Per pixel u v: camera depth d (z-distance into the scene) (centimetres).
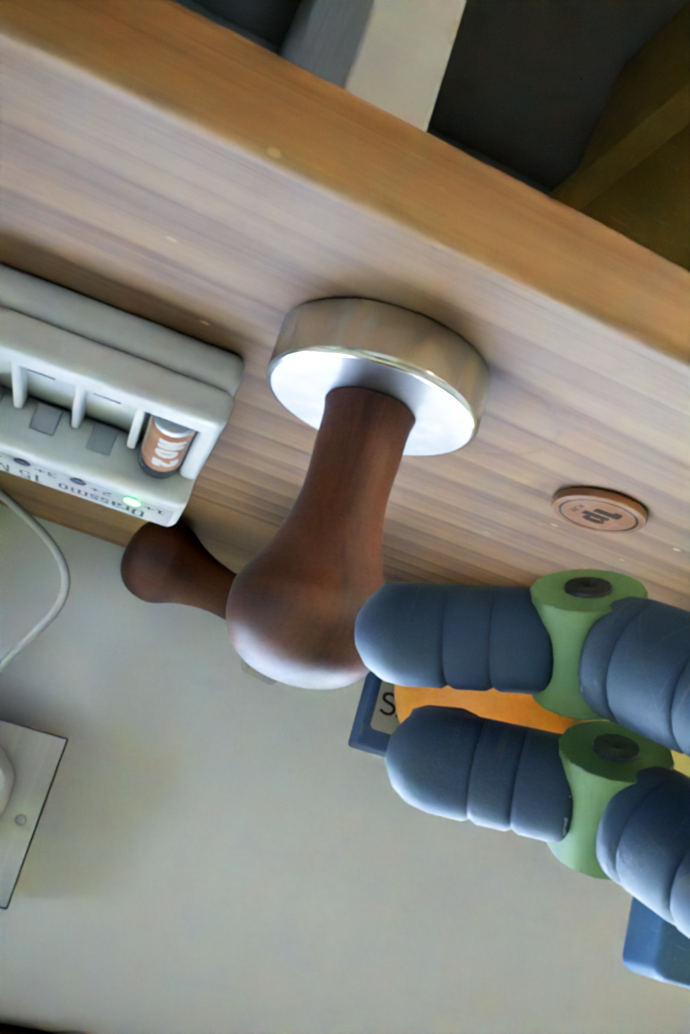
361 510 25.0
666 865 11.4
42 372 28.3
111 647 57.6
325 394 26.9
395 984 59.8
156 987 54.8
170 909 55.9
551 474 31.9
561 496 32.7
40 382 32.5
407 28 24.5
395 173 21.6
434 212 21.8
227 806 58.2
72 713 56.1
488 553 40.9
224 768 58.6
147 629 58.6
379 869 60.8
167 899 56.0
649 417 26.8
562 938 64.4
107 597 58.1
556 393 26.9
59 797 55.0
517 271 22.4
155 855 56.2
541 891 64.5
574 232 23.2
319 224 22.4
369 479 25.4
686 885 11.2
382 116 21.8
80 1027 53.2
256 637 23.5
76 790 55.3
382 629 13.1
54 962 53.2
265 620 23.3
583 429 28.4
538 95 64.8
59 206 24.5
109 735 56.6
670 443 27.9
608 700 12.1
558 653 12.6
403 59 24.2
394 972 59.9
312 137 21.0
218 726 59.0
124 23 20.0
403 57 24.2
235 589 24.3
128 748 56.8
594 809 12.4
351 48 24.9
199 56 20.4
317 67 32.4
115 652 57.6
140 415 31.1
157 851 56.3
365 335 24.5
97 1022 53.4
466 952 61.8
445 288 23.5
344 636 23.4
